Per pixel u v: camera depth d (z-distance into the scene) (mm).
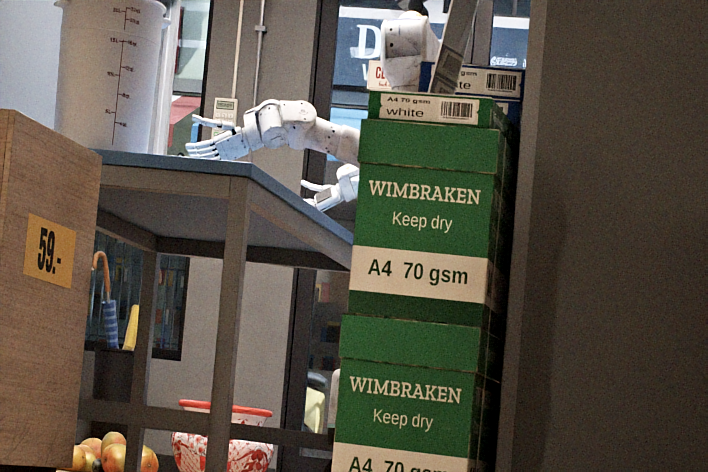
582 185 3013
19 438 4198
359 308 2944
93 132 4883
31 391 4249
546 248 3016
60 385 4422
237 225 4697
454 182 2931
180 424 4677
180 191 4741
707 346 2939
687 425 2934
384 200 2953
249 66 8301
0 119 4066
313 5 8260
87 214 4524
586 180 3012
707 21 2993
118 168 4786
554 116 3036
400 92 2979
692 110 2984
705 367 2937
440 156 2936
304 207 5267
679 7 3006
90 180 4529
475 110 2942
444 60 3088
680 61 2996
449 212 2928
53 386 4379
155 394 8245
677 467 2931
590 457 2965
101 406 4729
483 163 2920
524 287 3016
